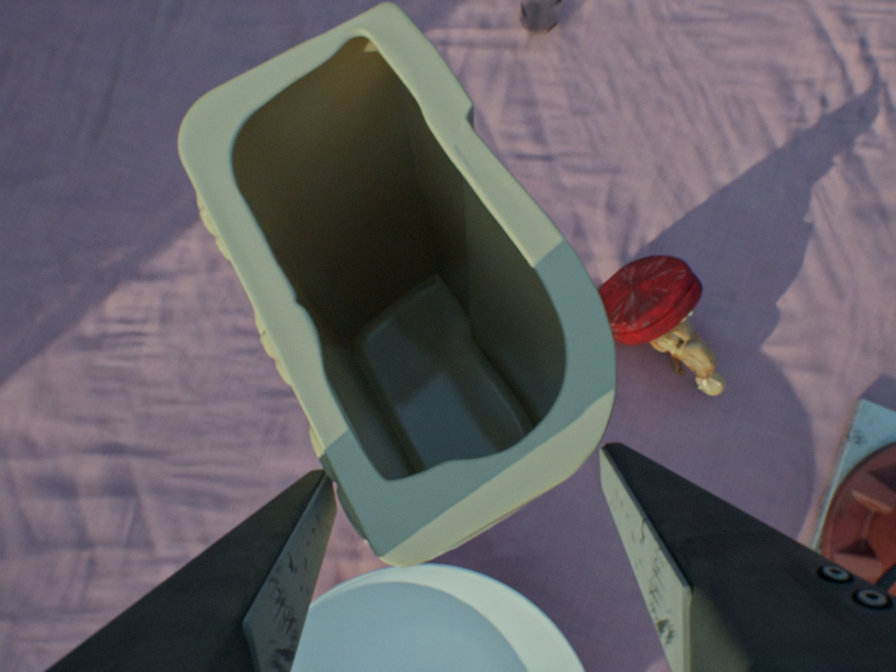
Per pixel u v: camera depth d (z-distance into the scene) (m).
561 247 0.146
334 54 0.166
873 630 0.080
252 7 0.643
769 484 0.596
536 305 0.193
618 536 0.588
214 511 0.583
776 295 0.618
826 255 0.623
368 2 0.646
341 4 0.645
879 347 0.613
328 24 0.642
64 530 0.579
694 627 0.095
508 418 0.323
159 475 0.586
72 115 0.626
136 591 0.574
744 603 0.088
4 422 0.589
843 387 0.608
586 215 0.624
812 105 0.642
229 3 0.643
